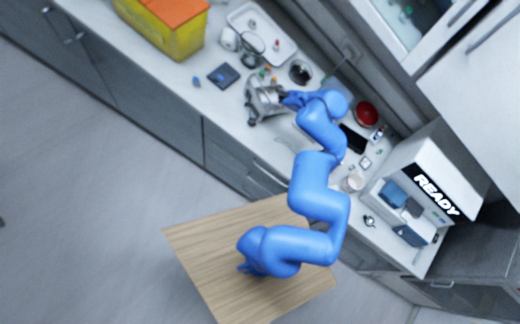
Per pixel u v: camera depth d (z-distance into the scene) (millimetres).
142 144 1523
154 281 1519
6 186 1240
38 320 1271
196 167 1663
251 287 1075
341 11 1110
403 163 1148
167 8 794
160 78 930
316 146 1245
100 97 1355
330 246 680
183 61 971
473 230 1653
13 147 1258
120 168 1465
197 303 1626
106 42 869
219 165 1456
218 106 1026
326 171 688
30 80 1300
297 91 827
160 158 1566
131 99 1215
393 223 1416
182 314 1582
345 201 671
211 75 1002
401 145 1396
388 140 1491
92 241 1388
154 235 1530
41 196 1299
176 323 1564
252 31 1110
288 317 1926
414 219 1383
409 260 1528
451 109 887
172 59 943
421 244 1455
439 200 1239
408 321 2510
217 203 1716
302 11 1166
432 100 888
